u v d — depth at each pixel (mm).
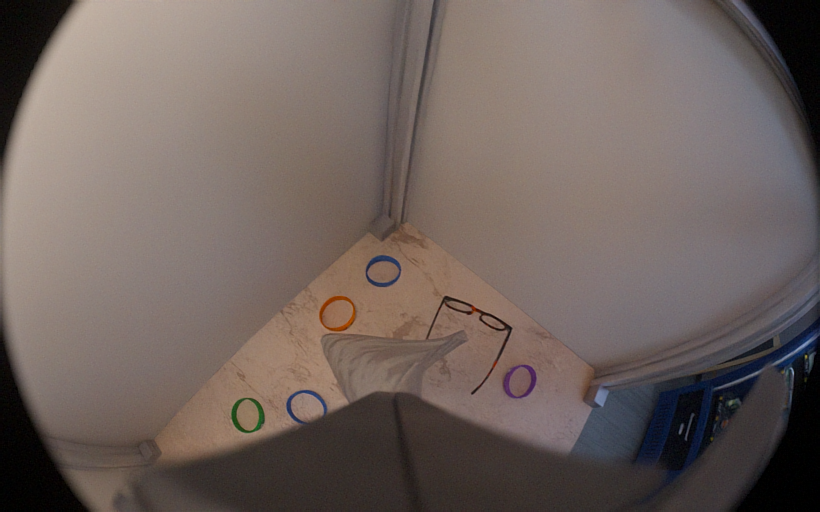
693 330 208
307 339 422
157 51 75
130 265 142
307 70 196
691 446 488
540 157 274
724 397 529
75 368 75
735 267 126
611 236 263
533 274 410
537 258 381
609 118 184
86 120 51
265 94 180
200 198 188
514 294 482
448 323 469
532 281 422
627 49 124
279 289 400
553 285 391
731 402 429
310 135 260
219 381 349
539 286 417
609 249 275
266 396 356
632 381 321
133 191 120
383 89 297
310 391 361
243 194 233
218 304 287
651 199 196
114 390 140
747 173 80
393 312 469
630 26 105
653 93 132
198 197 186
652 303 257
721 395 557
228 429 306
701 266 172
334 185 356
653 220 206
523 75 219
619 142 191
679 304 218
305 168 288
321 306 439
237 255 275
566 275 357
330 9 159
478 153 334
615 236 258
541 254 370
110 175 93
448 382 413
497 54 219
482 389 410
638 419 1064
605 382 374
